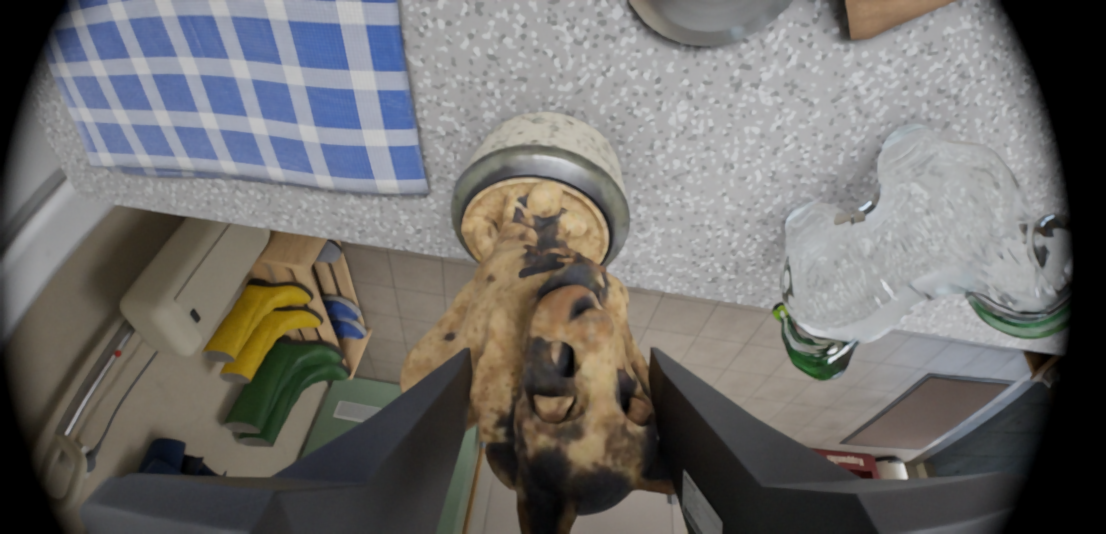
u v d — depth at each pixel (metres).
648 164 0.221
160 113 0.221
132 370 1.075
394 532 0.079
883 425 2.154
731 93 0.190
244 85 0.207
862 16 0.150
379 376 2.390
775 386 2.004
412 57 0.196
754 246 0.249
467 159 0.232
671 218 0.243
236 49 0.194
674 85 0.191
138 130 0.230
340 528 0.063
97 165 0.248
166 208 0.286
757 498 0.068
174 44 0.194
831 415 2.141
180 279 0.995
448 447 0.105
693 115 0.200
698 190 0.228
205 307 1.078
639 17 0.173
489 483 2.462
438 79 0.202
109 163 0.248
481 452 2.371
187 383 1.299
